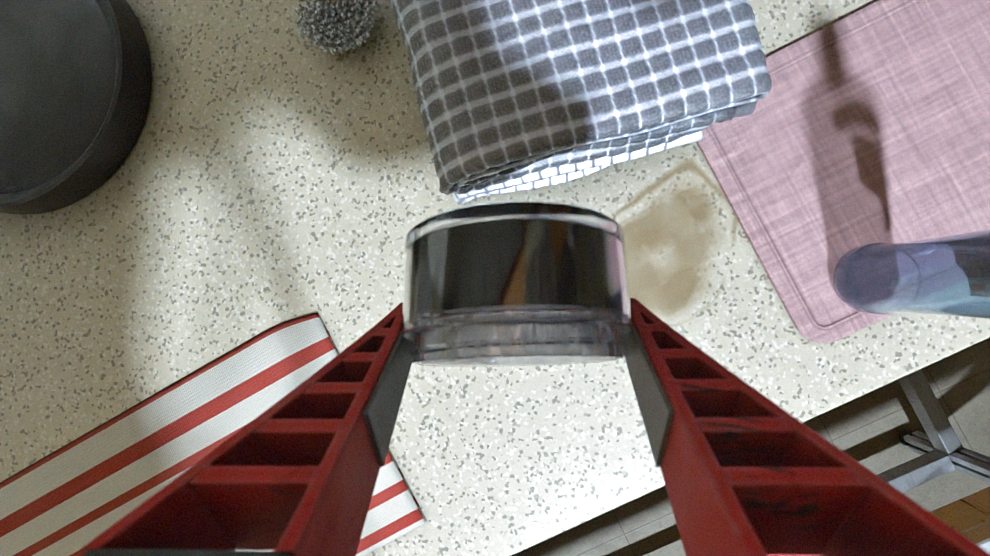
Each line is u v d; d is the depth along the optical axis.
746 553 0.057
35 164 0.268
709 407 0.089
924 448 1.008
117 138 0.267
